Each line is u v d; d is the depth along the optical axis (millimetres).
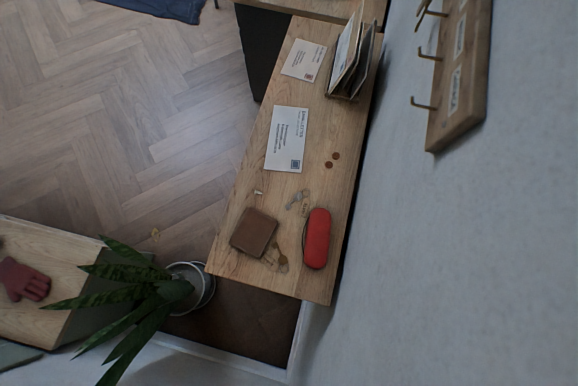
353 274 569
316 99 815
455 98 278
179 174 1599
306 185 730
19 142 1646
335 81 757
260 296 1399
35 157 1618
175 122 1707
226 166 1620
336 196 722
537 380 146
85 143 1652
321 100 815
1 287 971
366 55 741
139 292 1010
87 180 1579
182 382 963
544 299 152
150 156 1632
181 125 1701
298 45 875
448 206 271
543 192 170
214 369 1127
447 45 337
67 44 1882
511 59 235
